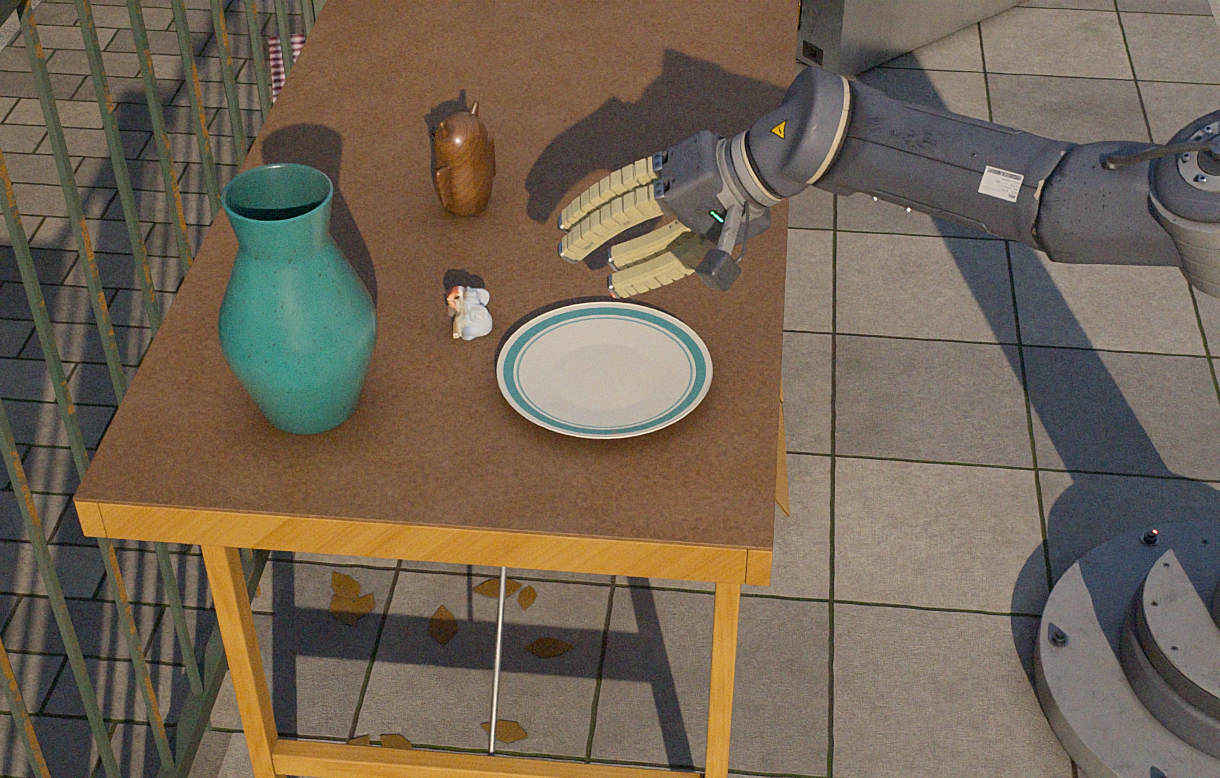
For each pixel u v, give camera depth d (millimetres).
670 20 1996
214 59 3423
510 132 1801
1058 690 2105
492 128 1807
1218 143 1045
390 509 1356
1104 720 2069
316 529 1361
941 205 1205
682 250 1409
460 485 1378
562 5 2024
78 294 2810
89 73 3377
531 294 1579
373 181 1726
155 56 3431
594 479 1384
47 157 3136
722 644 1643
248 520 1362
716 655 1654
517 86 1876
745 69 1907
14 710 1458
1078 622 2193
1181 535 2317
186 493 1369
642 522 1346
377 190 1713
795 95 1311
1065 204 1116
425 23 1988
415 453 1408
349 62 1916
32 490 2445
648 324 1525
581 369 1486
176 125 3225
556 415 1430
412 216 1678
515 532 1341
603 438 1400
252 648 1741
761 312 1559
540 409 1434
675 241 1436
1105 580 2251
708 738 1741
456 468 1394
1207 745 2022
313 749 1848
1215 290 1093
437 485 1378
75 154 3144
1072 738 2066
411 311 1558
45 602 2276
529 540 1345
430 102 1848
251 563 2116
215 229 1659
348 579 2310
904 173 1216
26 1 1377
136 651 1737
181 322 1544
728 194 1331
